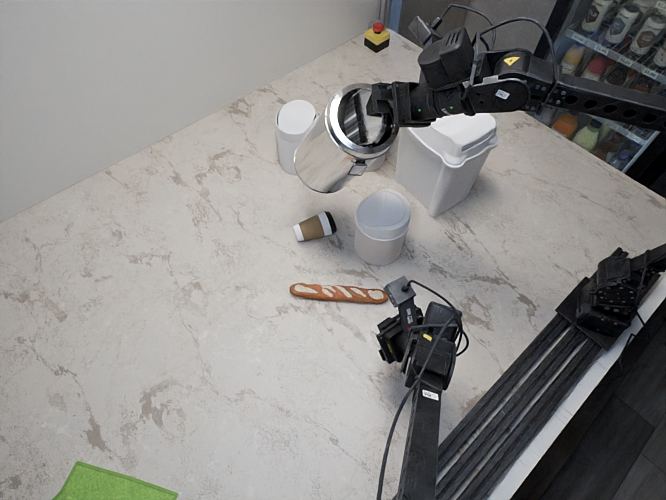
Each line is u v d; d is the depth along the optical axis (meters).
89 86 1.129
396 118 0.727
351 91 0.830
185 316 1.073
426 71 0.661
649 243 1.228
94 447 0.917
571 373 1.002
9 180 1.145
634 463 1.724
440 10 2.384
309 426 0.949
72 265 1.139
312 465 0.909
